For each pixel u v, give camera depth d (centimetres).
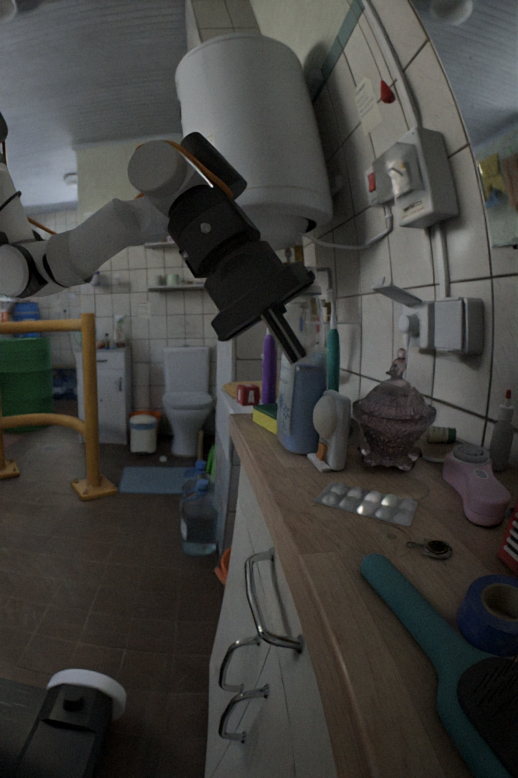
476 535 17.3
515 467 23.7
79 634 99.5
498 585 10.0
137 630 99.8
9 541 158.5
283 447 47.6
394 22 32.5
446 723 5.2
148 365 315.2
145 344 314.2
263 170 73.0
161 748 54.5
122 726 62.9
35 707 58.1
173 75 200.4
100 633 99.6
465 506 20.6
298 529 27.0
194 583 121.2
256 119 71.6
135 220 48.4
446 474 27.2
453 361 40.7
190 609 107.1
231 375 129.9
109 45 172.2
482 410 32.7
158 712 66.3
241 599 53.1
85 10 141.6
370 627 14.0
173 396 266.9
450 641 8.9
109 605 113.5
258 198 74.7
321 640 15.6
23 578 130.8
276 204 73.6
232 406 92.9
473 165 28.7
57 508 191.8
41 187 416.7
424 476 30.2
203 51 75.8
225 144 77.3
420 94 35.3
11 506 194.6
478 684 5.5
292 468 40.1
